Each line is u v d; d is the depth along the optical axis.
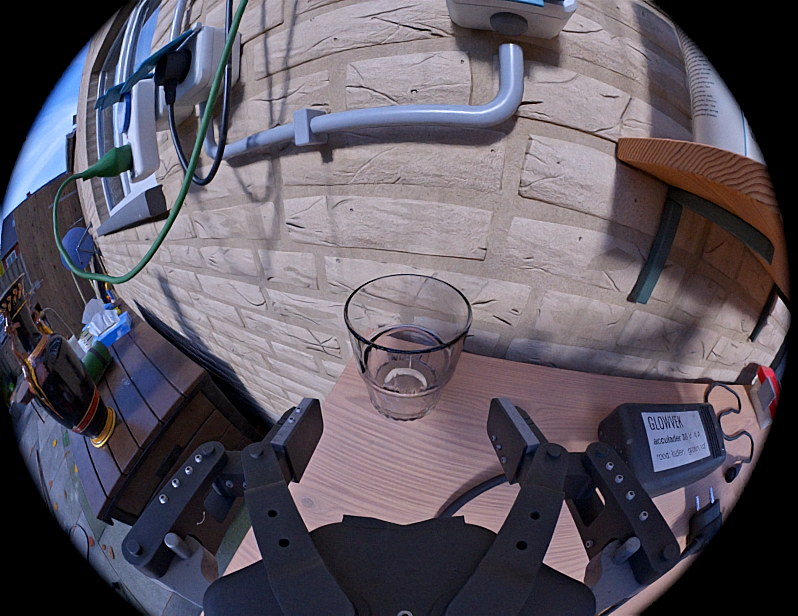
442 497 0.116
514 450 0.070
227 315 0.406
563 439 0.135
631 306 0.157
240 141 0.163
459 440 0.150
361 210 0.200
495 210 0.166
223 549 0.418
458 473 0.129
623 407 0.108
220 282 0.351
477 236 0.183
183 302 0.492
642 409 0.098
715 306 0.093
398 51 0.112
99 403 0.255
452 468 0.132
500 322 0.219
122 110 0.084
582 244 0.151
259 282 0.313
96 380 0.357
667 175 0.064
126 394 0.378
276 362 0.439
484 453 0.139
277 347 0.398
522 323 0.214
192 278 0.387
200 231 0.297
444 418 0.166
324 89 0.144
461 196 0.169
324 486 0.122
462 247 0.191
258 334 0.404
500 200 0.160
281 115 0.165
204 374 0.504
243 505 0.611
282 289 0.303
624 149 0.087
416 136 0.150
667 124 0.057
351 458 0.141
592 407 0.152
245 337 0.431
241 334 0.431
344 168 0.182
